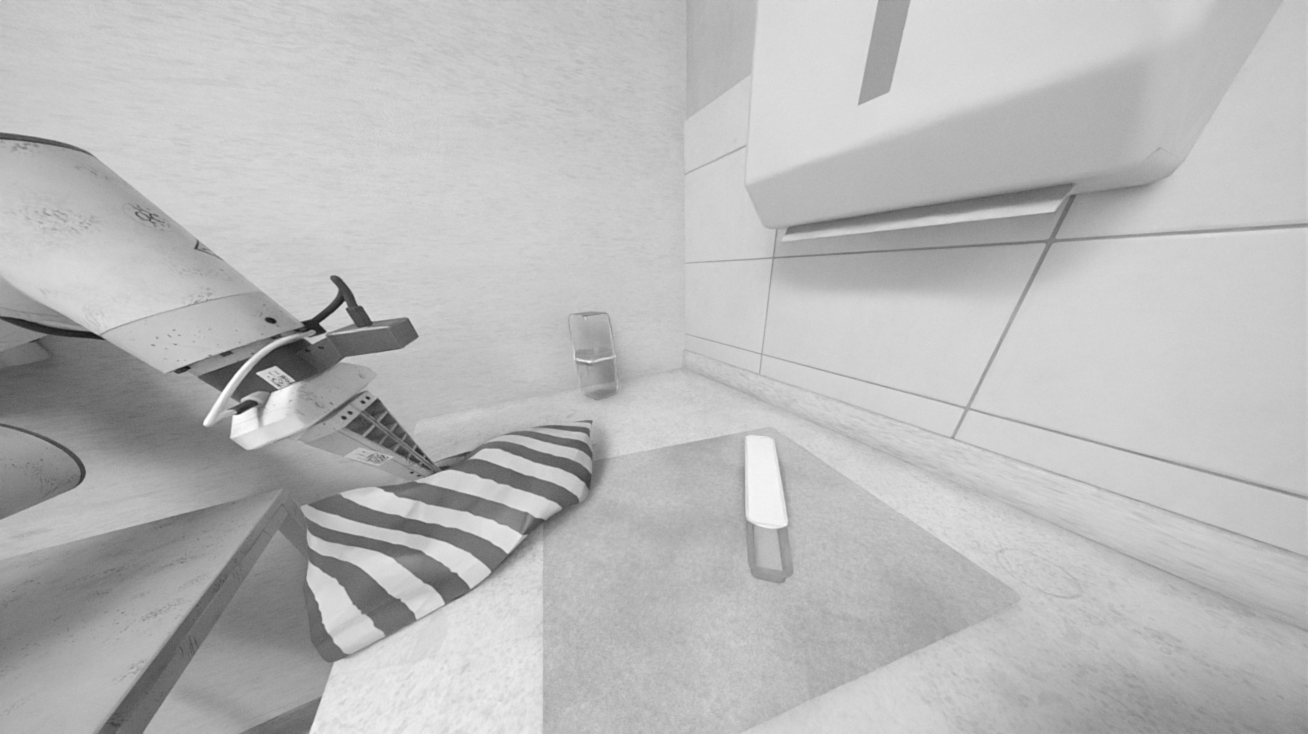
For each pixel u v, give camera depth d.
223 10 0.345
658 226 0.664
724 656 0.213
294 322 0.239
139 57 0.334
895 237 0.363
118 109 0.341
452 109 0.456
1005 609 0.238
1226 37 0.157
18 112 0.317
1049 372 0.290
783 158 0.320
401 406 0.578
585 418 0.575
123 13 0.321
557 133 0.523
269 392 0.226
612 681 0.202
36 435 0.306
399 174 0.458
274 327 0.223
